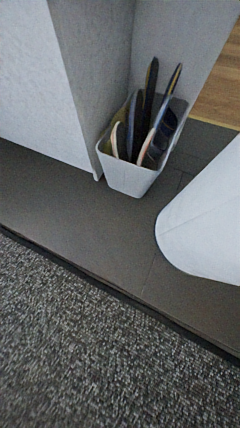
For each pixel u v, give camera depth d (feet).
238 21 3.673
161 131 1.411
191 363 1.158
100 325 1.265
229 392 1.090
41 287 1.390
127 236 1.584
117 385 1.116
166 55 1.228
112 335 1.237
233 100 2.455
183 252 1.020
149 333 1.237
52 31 0.596
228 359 1.163
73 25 0.660
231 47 3.162
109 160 1.201
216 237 0.649
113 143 1.085
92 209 1.719
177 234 1.014
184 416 1.047
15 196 1.810
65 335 1.243
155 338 1.223
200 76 1.250
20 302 1.345
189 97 1.420
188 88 1.361
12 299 1.355
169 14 1.034
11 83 0.953
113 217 1.674
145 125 1.567
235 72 2.784
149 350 1.194
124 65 1.262
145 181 1.262
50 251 1.545
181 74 1.294
